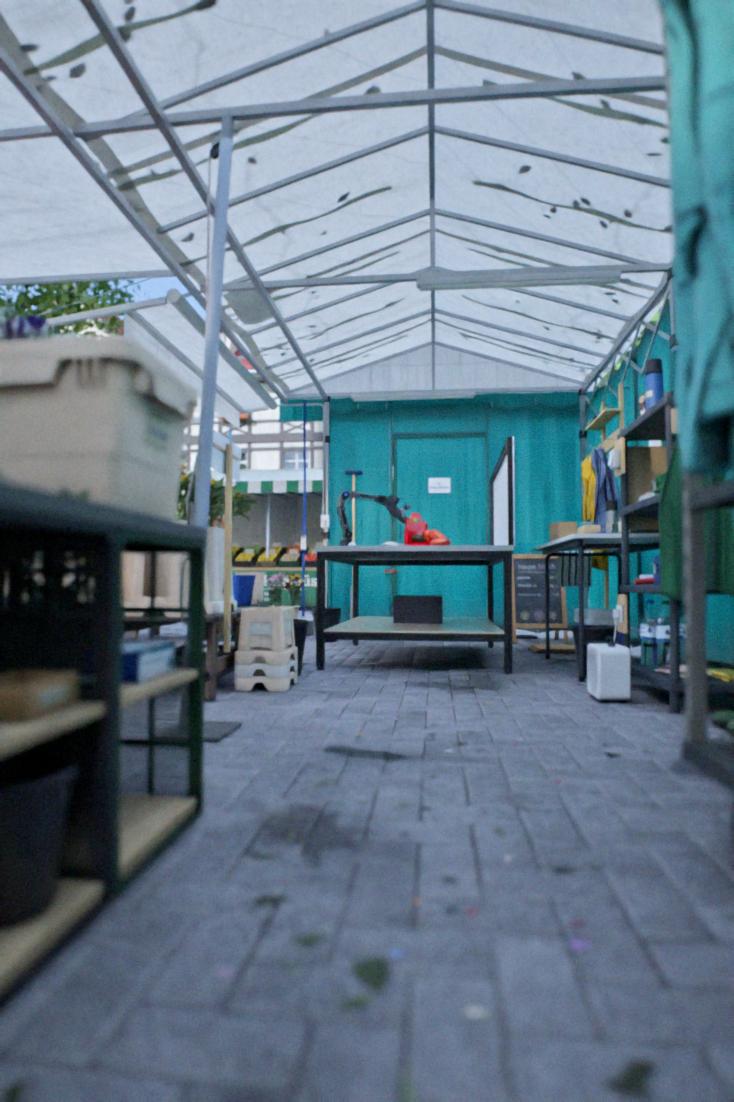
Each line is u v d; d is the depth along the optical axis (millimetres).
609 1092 614
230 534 2857
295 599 5554
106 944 883
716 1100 597
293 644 3222
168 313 4109
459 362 6324
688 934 903
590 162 3145
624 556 3147
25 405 1122
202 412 2251
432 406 6269
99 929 919
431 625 4155
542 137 3094
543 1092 617
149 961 841
